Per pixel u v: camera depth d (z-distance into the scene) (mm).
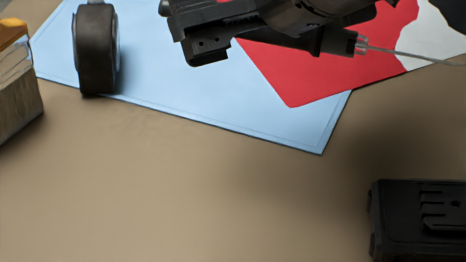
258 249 822
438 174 881
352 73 970
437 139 911
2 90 878
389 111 937
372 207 822
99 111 937
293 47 792
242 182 874
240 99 945
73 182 874
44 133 916
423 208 800
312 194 865
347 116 932
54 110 938
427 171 884
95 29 917
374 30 1016
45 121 927
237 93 951
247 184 873
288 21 687
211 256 817
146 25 1022
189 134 916
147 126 923
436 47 1001
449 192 811
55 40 1005
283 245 825
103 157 895
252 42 1002
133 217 846
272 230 836
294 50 994
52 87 960
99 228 838
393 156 896
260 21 717
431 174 881
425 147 904
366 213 850
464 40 1009
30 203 857
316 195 864
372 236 798
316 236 832
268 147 904
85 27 918
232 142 909
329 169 885
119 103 945
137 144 907
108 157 895
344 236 832
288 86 957
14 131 913
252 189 869
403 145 906
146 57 987
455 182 833
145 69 975
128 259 815
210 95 949
